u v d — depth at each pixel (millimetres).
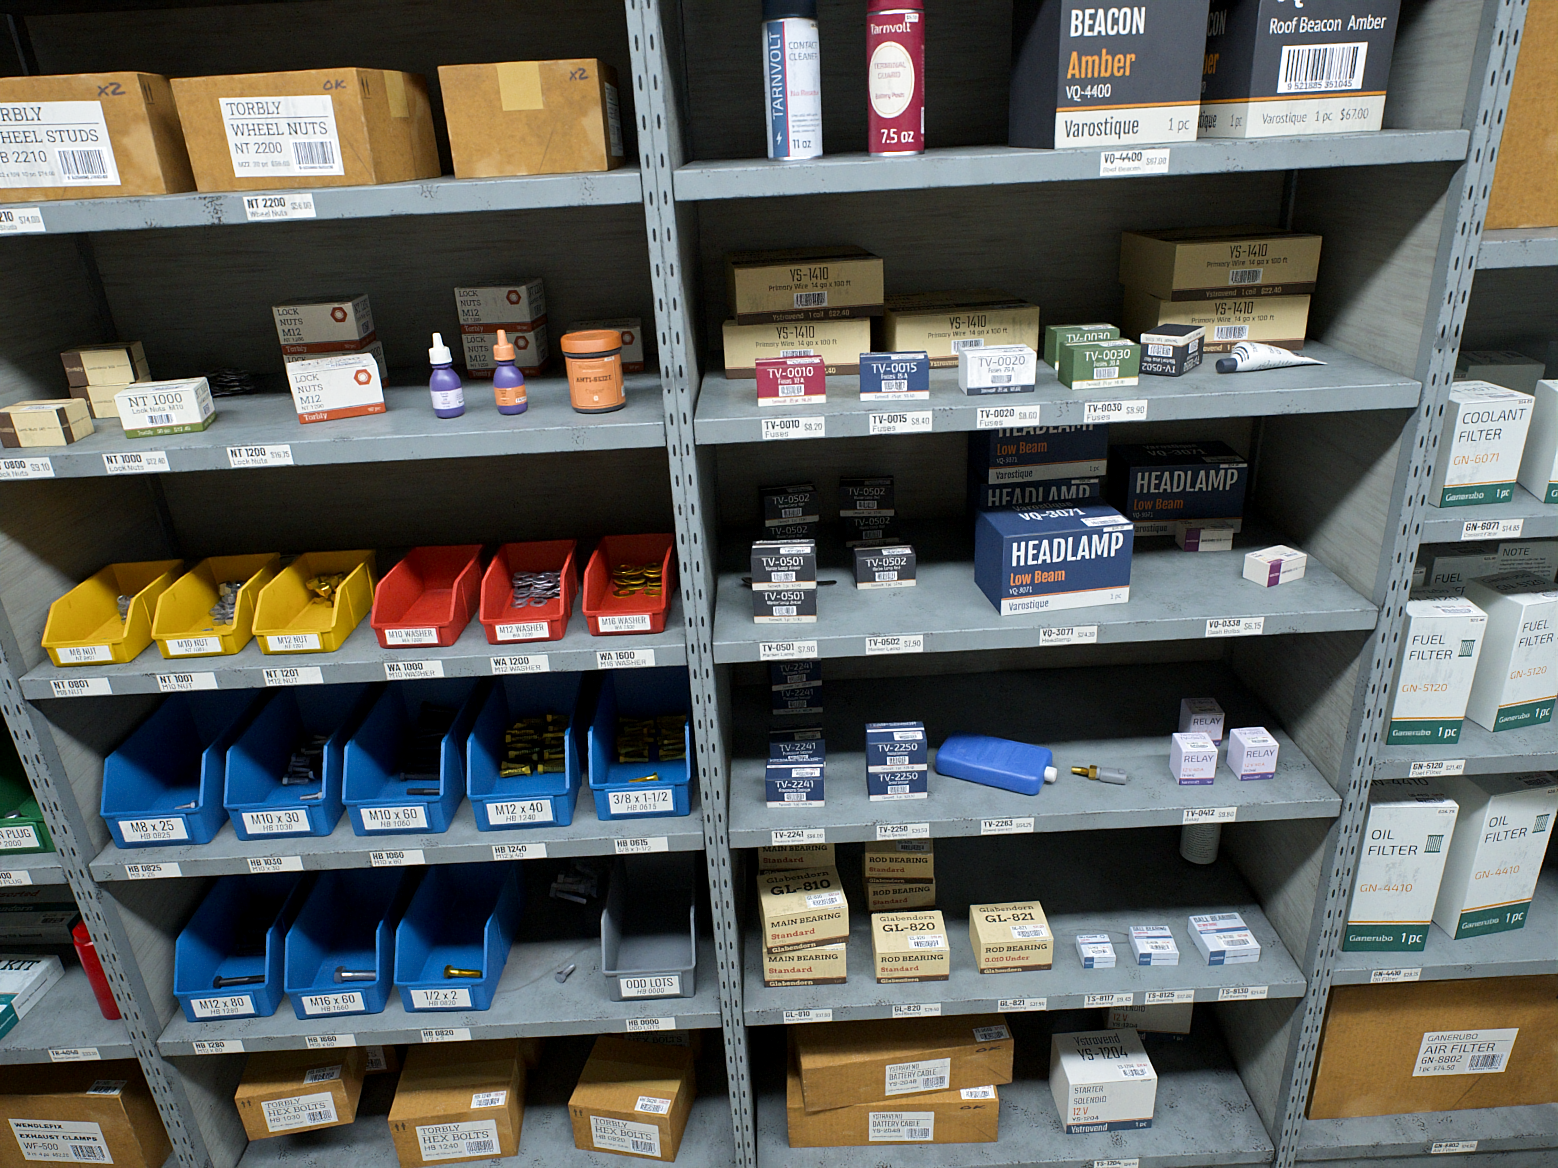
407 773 1665
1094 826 1527
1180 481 1635
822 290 1427
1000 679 1885
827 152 1557
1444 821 1574
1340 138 1169
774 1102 1934
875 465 1764
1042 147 1253
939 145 1571
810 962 1675
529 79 1215
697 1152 1847
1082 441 1572
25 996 1718
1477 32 1162
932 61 1526
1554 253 1222
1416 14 1268
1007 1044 1792
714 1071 2004
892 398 1318
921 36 1207
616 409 1337
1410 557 1365
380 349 1516
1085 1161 1801
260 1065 1815
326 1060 1818
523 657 1400
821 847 1803
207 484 1753
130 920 1619
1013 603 1426
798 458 1757
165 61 1506
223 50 1502
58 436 1306
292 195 1169
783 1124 1891
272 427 1346
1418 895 1629
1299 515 1619
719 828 1510
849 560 1638
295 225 1596
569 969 1739
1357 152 1175
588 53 1513
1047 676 1887
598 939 1815
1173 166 1177
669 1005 1670
